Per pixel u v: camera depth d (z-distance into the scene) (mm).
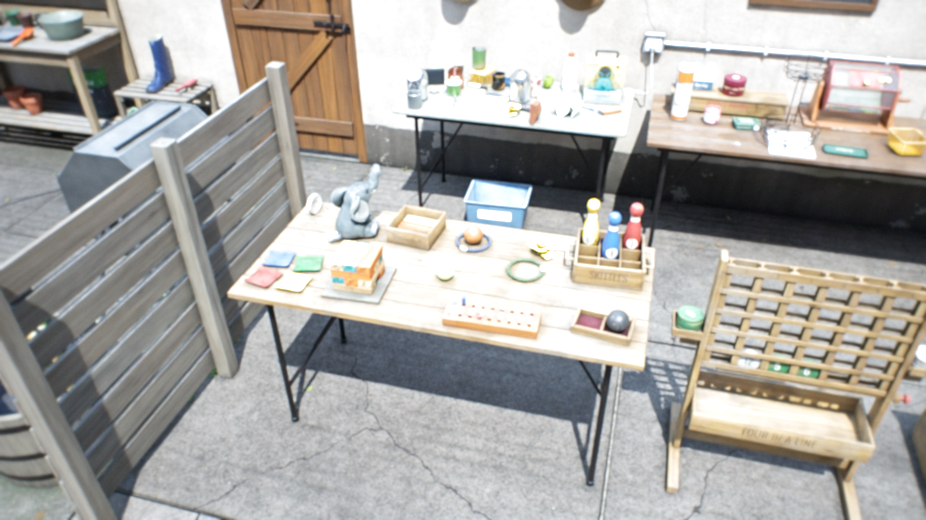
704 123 3706
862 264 3913
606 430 2934
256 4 4485
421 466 2790
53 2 4828
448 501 2653
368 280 2442
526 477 2742
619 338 2263
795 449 2516
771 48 3820
